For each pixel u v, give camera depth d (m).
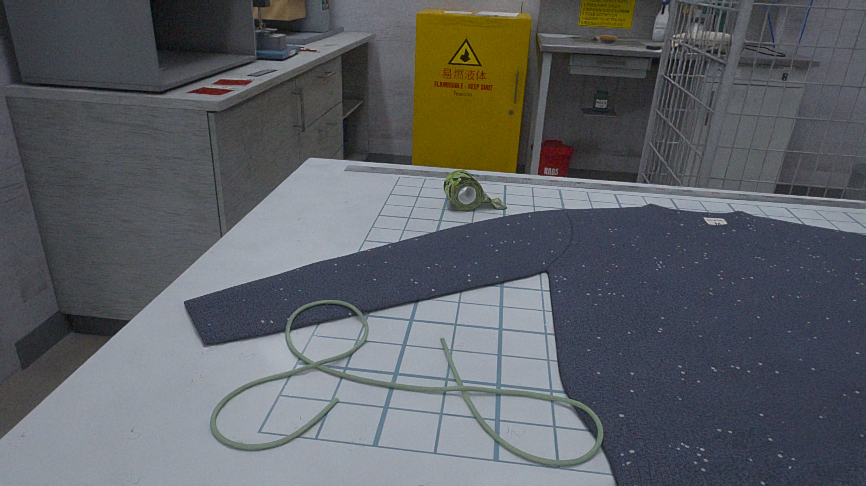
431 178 1.136
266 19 3.141
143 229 1.867
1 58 1.716
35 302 1.930
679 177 3.167
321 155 2.766
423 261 0.792
